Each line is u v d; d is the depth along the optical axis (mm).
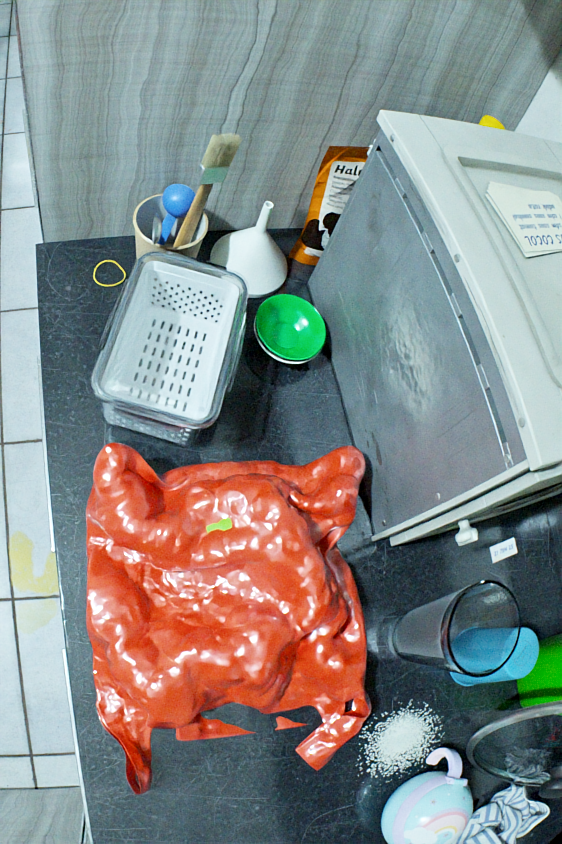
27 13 409
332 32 446
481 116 538
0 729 1093
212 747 447
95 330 647
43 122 529
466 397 380
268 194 665
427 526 452
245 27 443
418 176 398
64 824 735
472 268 353
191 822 409
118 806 417
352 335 575
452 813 325
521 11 387
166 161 600
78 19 423
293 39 455
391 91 513
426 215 406
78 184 618
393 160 440
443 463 415
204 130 562
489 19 406
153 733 454
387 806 382
